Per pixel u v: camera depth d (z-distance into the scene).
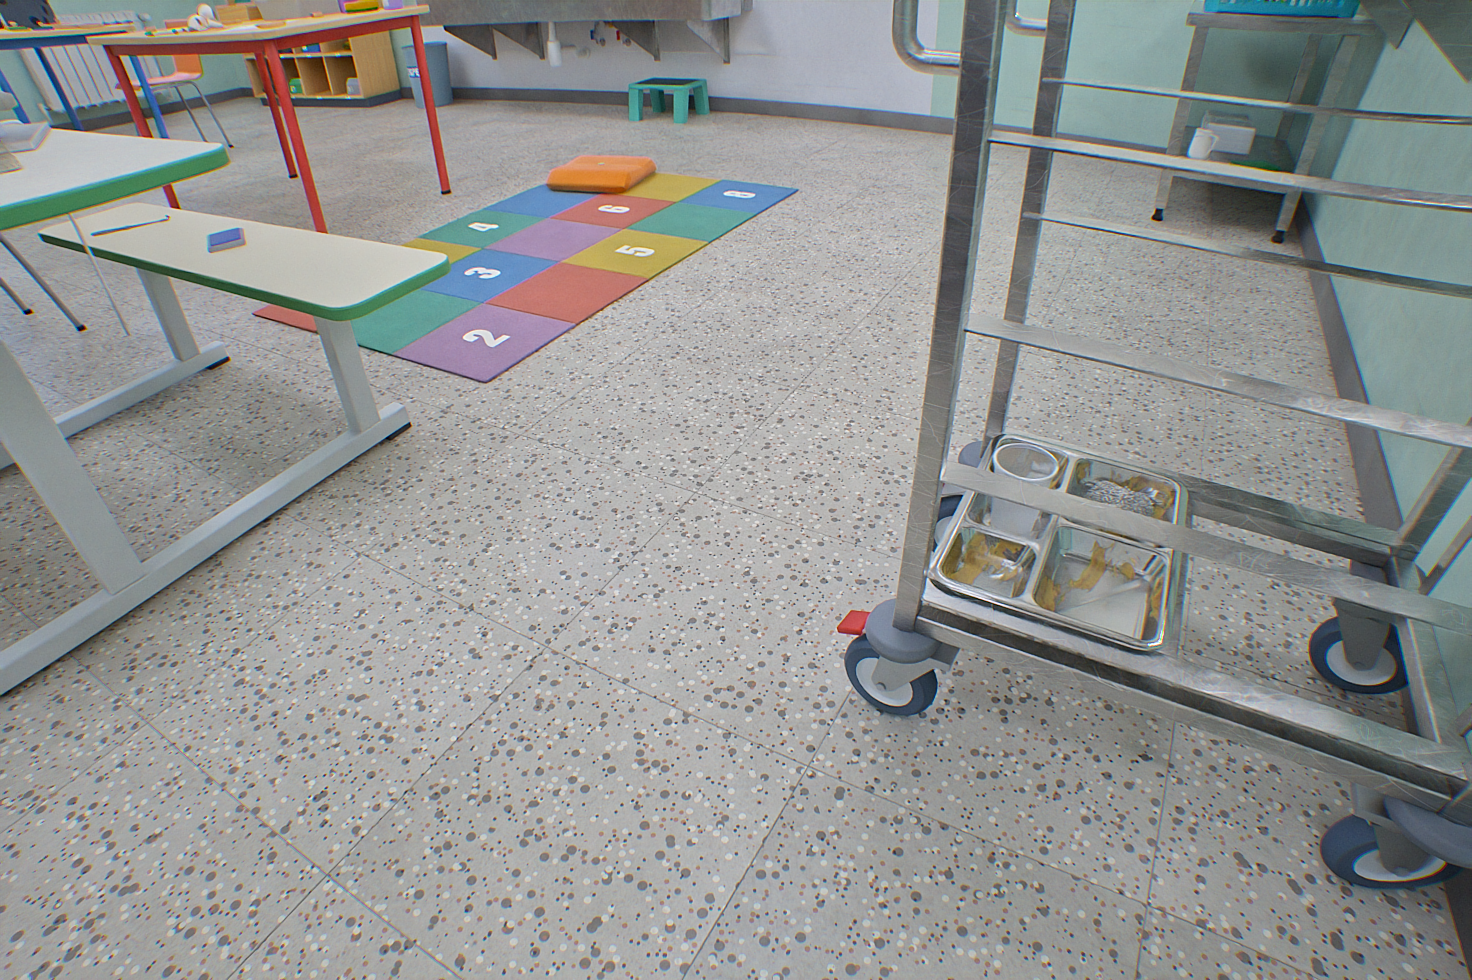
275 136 4.387
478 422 1.572
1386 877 0.735
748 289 2.074
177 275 1.328
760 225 2.504
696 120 3.937
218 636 1.100
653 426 1.539
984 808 0.860
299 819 0.859
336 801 0.881
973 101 0.526
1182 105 2.320
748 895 0.789
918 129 3.649
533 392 1.663
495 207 2.764
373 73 4.884
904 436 1.487
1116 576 0.857
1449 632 0.898
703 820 0.864
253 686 1.023
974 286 2.070
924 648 0.822
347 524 1.314
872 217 2.555
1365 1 1.841
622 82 4.311
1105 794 0.863
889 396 1.608
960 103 0.531
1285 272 2.176
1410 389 1.225
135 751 0.932
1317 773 0.862
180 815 0.859
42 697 1.004
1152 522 0.661
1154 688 0.727
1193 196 2.813
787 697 1.004
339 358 1.364
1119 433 1.478
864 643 0.933
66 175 0.808
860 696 1.001
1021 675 1.015
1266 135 2.927
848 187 2.849
